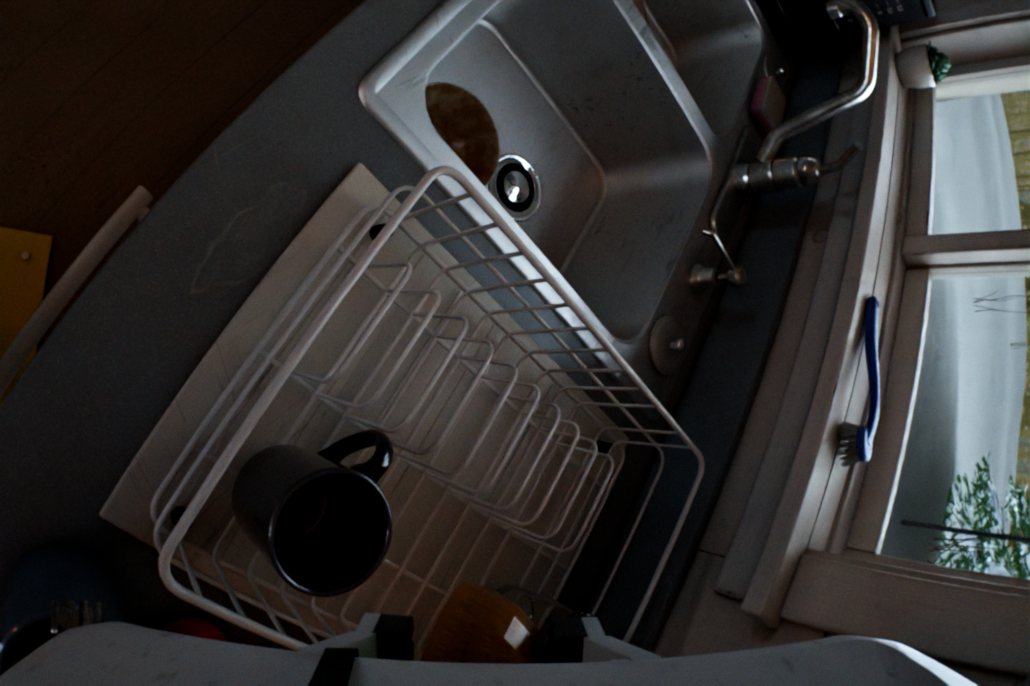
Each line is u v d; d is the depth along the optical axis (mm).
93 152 1036
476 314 546
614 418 686
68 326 331
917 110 923
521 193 846
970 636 374
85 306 338
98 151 1043
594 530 666
